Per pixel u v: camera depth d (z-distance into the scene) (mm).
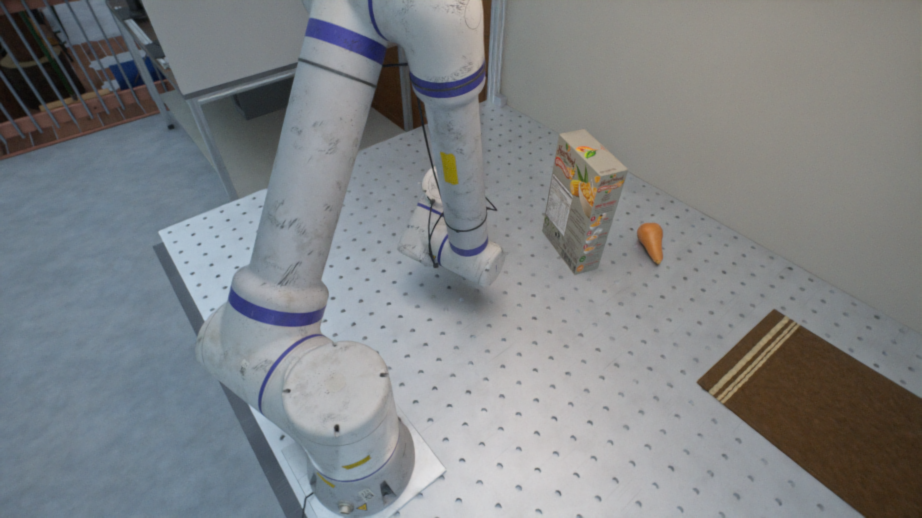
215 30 1924
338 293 1203
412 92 2907
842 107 1035
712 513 841
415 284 1224
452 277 1240
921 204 1002
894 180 1020
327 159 699
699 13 1179
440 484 877
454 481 881
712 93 1241
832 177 1110
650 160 1482
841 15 968
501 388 1014
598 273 1249
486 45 2202
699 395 1001
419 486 865
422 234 1089
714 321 1137
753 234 1324
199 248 1320
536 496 862
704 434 942
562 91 1638
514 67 1770
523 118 1818
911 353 1073
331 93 670
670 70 1303
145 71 3120
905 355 1069
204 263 1279
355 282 1229
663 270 1256
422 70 658
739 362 1053
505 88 1860
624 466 899
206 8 1862
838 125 1055
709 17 1165
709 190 1370
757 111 1174
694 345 1090
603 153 1079
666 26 1258
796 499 857
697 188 1397
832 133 1071
